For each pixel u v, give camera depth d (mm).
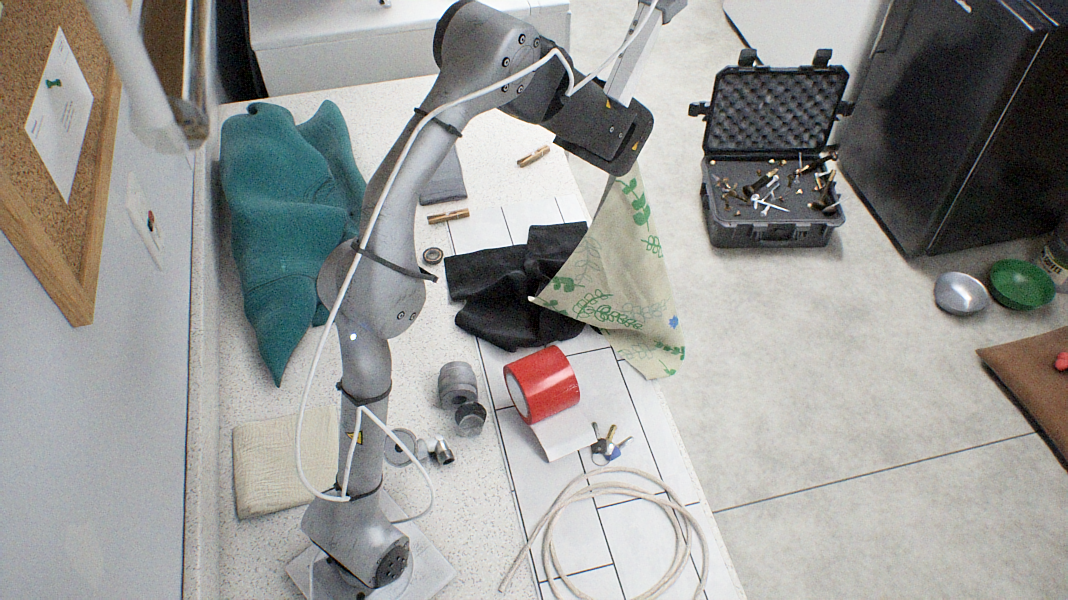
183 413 1037
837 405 2214
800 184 2602
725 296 2455
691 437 2144
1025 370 2197
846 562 1934
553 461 1095
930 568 1928
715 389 2241
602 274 1111
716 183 2599
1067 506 2035
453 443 1113
